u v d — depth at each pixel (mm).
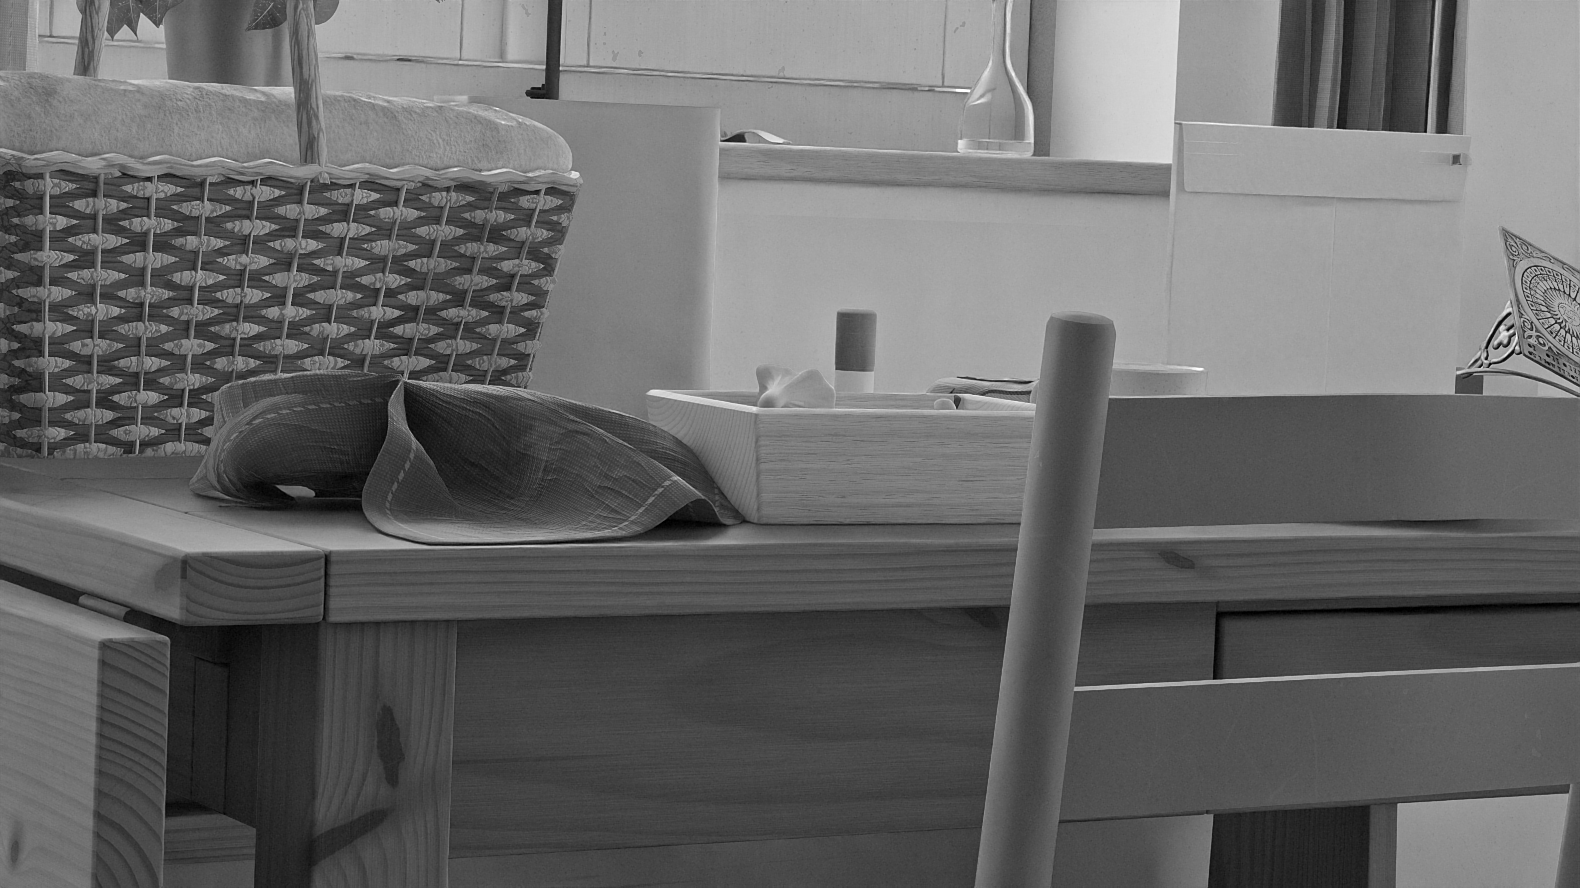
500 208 2378
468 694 1888
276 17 3081
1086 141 3680
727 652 1959
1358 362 2458
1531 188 3779
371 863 1843
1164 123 3571
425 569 1802
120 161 2188
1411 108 3484
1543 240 3792
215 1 3107
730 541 1896
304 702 1835
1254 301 2417
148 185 2205
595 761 1926
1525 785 1699
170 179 2216
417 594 1801
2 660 1837
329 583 1779
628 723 1934
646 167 2628
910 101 3696
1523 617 2222
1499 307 3771
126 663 1731
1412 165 2460
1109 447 1548
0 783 1839
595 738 1925
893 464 2014
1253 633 2125
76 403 2208
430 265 2350
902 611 2010
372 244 2319
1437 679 1654
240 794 1966
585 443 1939
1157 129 3581
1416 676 1646
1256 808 2136
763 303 3356
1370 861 3402
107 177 2187
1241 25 3588
